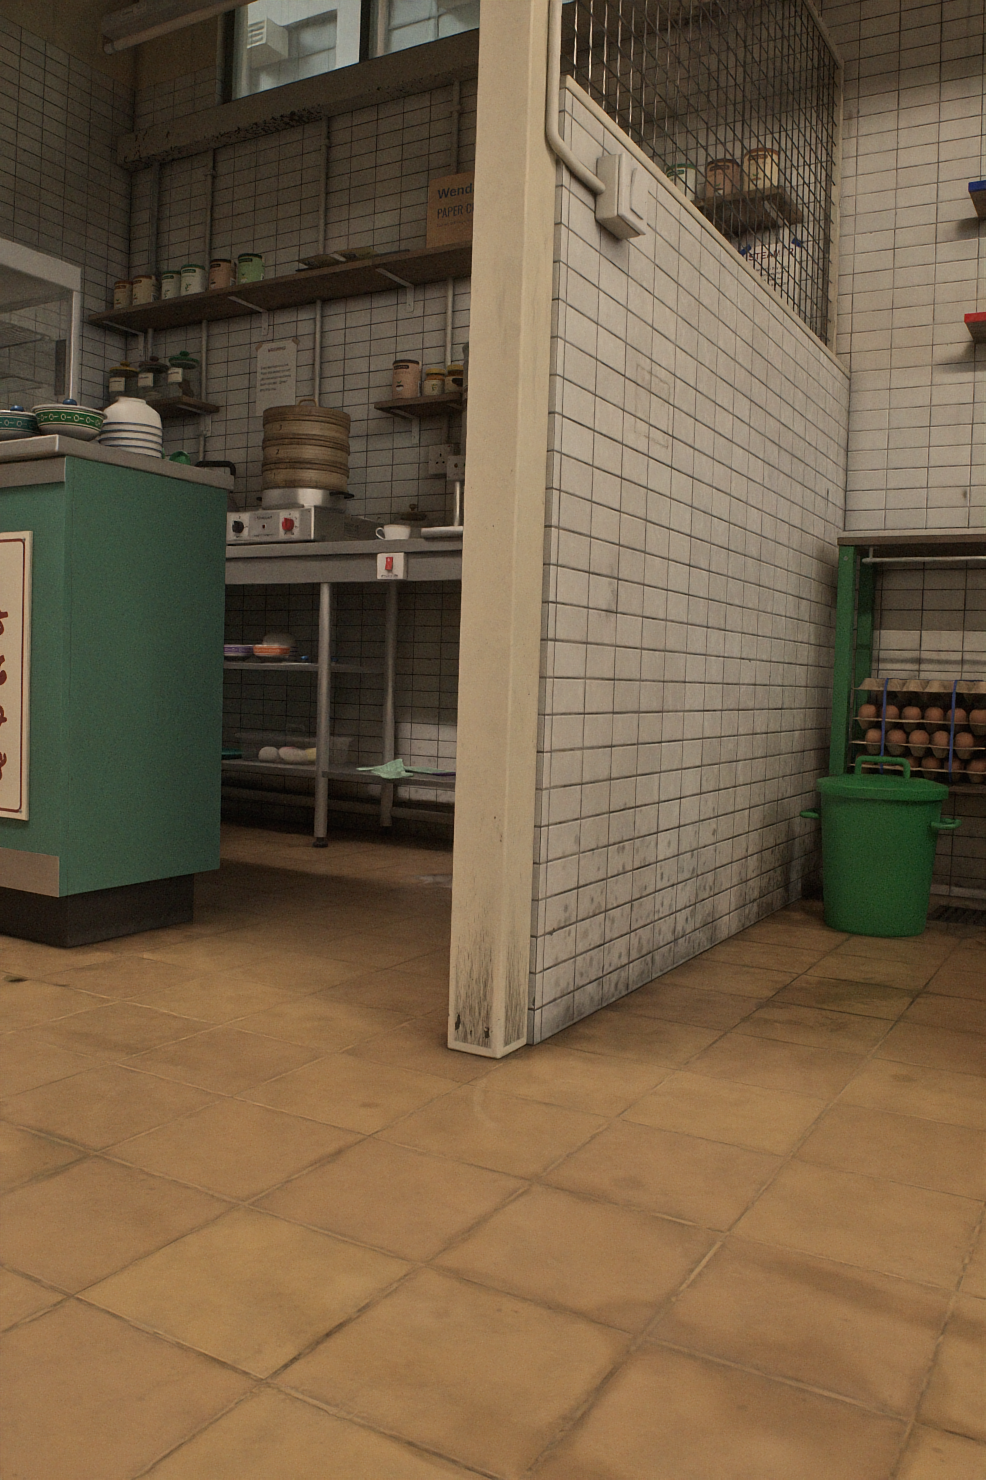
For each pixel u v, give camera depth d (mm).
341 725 3738
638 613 1803
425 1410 772
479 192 1483
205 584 2232
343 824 3745
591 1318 894
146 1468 700
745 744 2309
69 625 1957
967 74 2737
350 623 3708
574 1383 808
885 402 2865
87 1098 1319
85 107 3945
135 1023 1608
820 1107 1368
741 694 2269
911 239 2819
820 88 2915
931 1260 997
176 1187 1099
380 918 2368
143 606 2098
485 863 1508
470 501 1503
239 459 3922
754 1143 1254
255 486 3890
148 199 4107
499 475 1481
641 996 1839
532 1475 709
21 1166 1129
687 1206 1096
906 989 1924
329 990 1815
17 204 3739
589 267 1591
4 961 1913
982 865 2785
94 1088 1351
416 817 3538
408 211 3553
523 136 1448
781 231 2975
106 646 2029
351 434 3685
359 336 3658
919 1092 1426
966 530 2524
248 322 3886
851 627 2674
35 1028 1566
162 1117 1272
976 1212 1093
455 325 3481
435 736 3560
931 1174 1180
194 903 2452
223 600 2278
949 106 2761
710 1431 757
